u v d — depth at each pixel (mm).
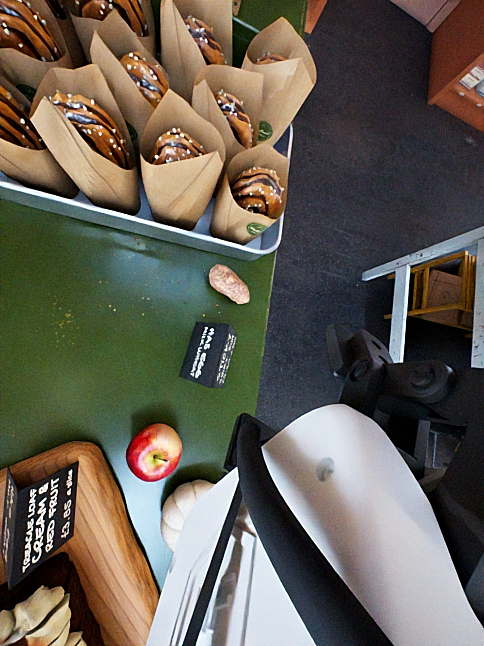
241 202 369
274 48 361
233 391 484
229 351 453
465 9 1842
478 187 2160
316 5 1568
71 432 402
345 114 1764
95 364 416
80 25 314
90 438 409
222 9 328
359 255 1742
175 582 90
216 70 326
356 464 57
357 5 1845
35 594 288
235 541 74
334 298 1663
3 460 374
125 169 351
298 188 1620
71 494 356
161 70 319
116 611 374
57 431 396
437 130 2039
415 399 77
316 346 1605
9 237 389
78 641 301
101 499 377
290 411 1529
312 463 65
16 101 294
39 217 402
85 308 416
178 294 462
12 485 307
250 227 405
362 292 1735
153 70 311
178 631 71
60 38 306
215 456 468
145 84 312
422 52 2030
